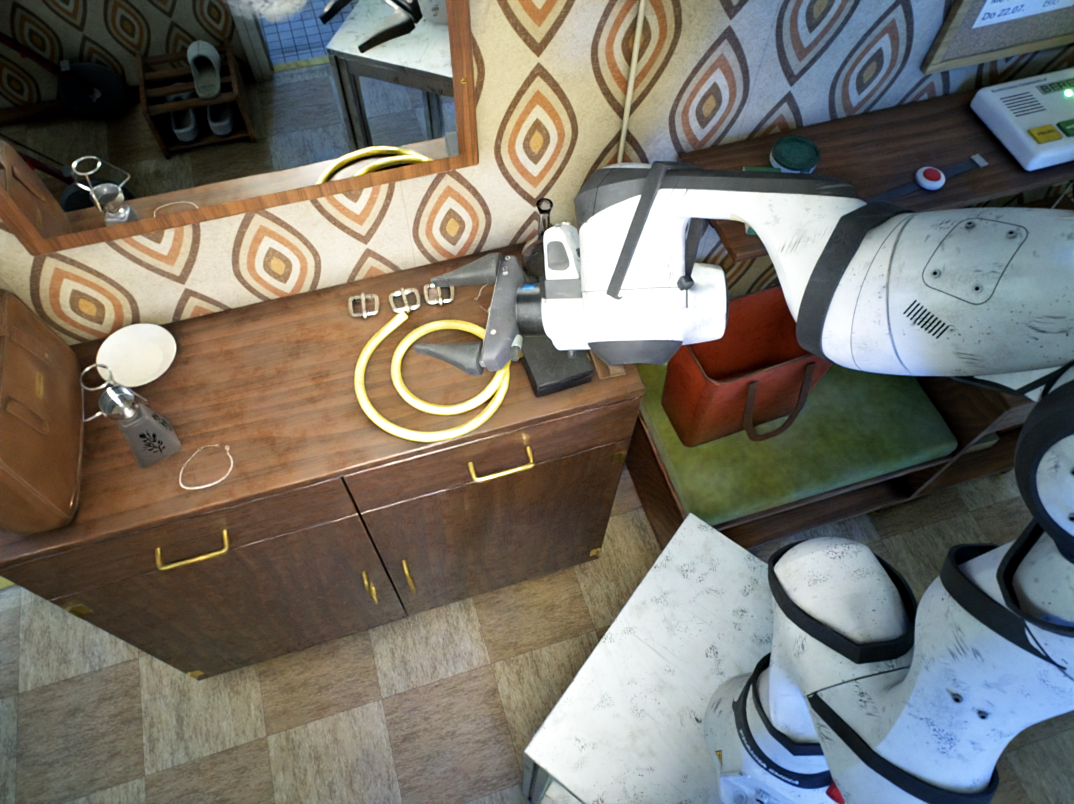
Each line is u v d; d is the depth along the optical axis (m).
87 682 1.731
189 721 1.693
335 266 1.188
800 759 0.759
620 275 0.672
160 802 1.616
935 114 1.261
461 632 1.797
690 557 1.074
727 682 0.984
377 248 1.183
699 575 1.061
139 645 1.373
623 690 0.985
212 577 1.226
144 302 1.131
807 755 0.744
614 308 0.684
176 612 1.300
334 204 1.084
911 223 0.503
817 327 0.538
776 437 1.547
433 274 1.233
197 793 1.624
